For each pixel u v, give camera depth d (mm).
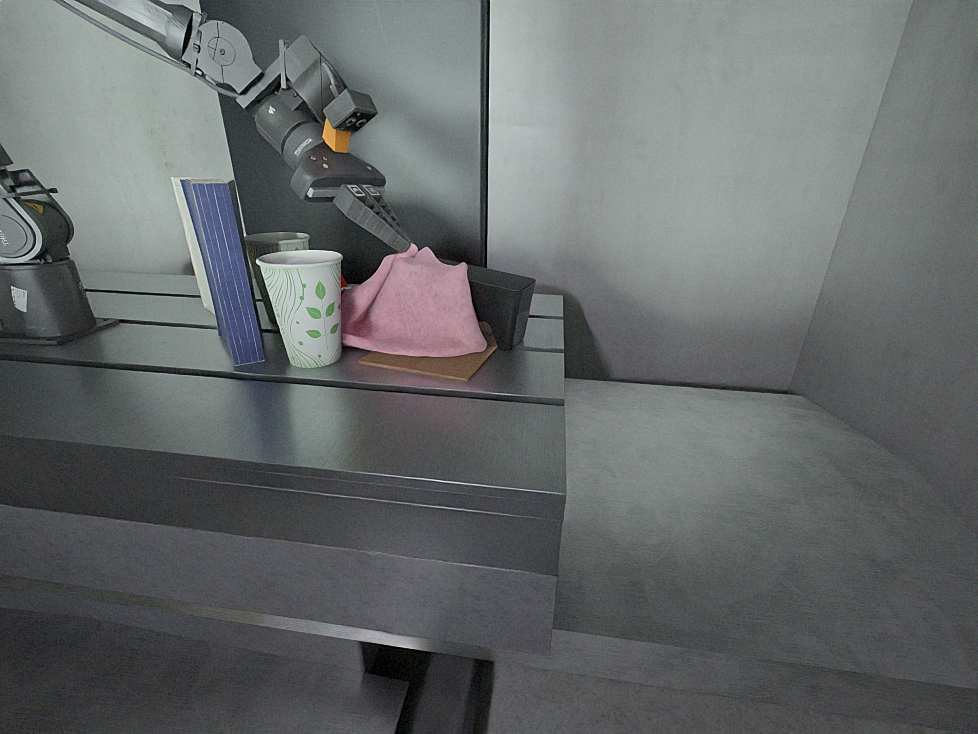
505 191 971
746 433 584
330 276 432
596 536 432
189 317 602
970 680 327
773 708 508
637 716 521
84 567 392
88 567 391
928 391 674
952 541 427
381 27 861
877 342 786
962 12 662
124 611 446
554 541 306
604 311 1046
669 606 374
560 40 849
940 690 327
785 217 916
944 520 447
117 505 354
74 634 443
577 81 872
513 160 944
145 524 358
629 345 1071
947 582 391
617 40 837
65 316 516
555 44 853
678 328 1038
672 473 503
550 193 960
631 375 1101
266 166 997
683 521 447
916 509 459
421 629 362
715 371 1067
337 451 327
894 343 747
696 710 518
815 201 897
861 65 802
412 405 392
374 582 348
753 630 357
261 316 612
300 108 527
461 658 504
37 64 1000
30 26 970
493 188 971
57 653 426
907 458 704
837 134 848
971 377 608
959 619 364
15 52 996
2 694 392
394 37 865
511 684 575
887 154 794
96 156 1066
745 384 1069
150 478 337
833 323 912
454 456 324
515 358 492
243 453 322
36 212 480
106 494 351
